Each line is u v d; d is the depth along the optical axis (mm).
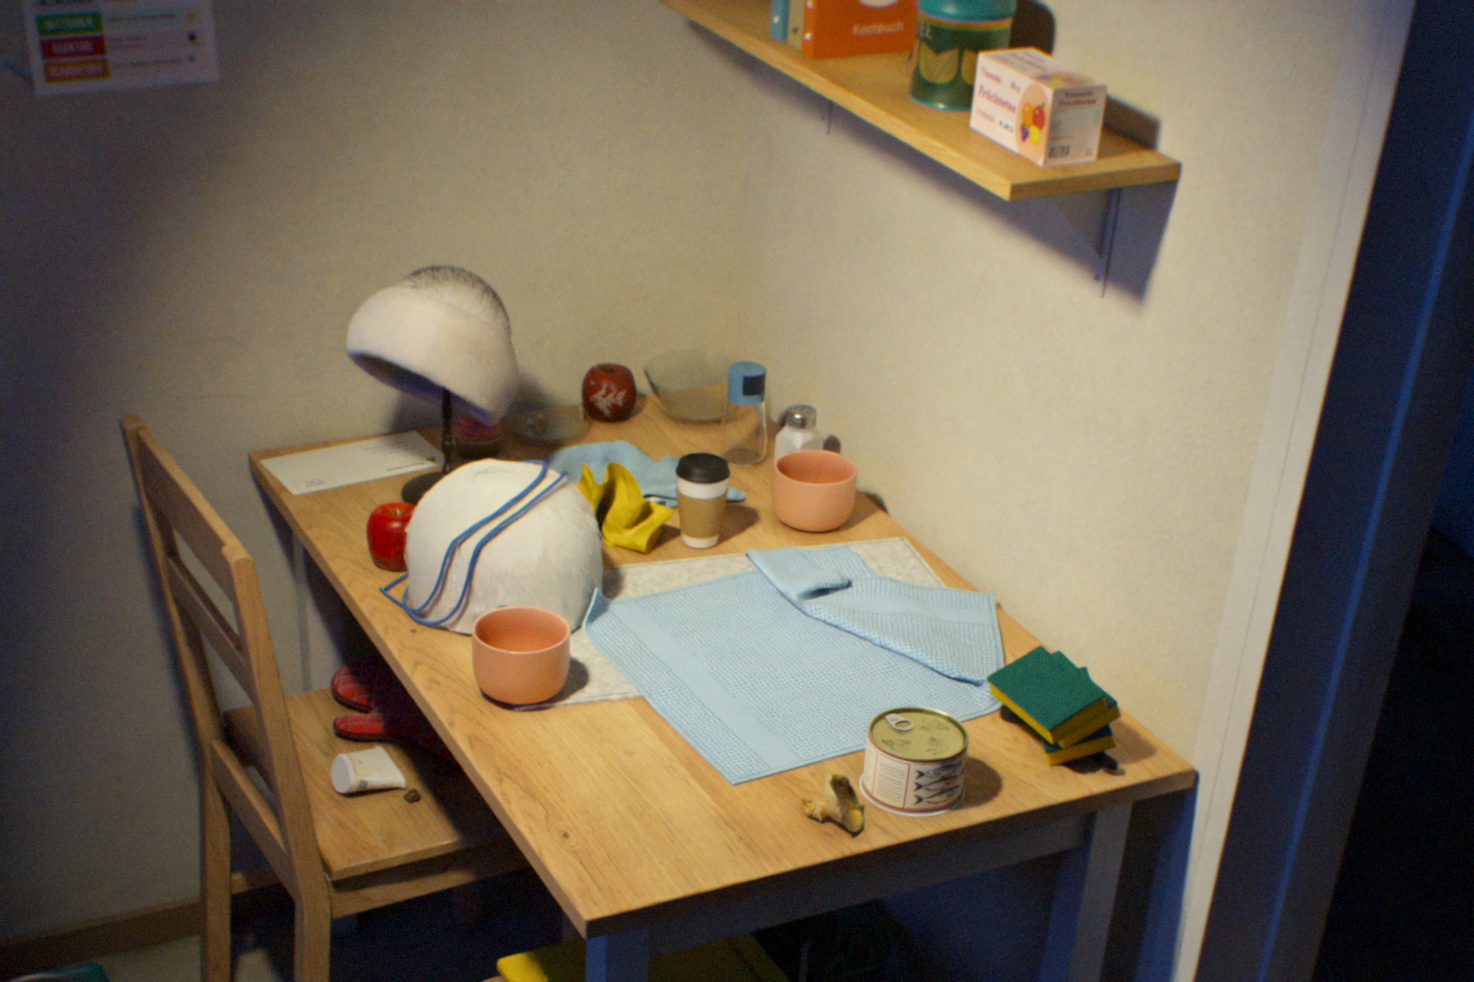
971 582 2620
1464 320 2047
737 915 2139
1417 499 2148
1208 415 2150
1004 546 2536
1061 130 2067
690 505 2583
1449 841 3518
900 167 2574
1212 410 2143
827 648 2416
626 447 2763
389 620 2435
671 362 3026
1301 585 2097
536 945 3168
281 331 2745
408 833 2607
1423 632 4087
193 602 2567
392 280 2777
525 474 2392
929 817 2150
